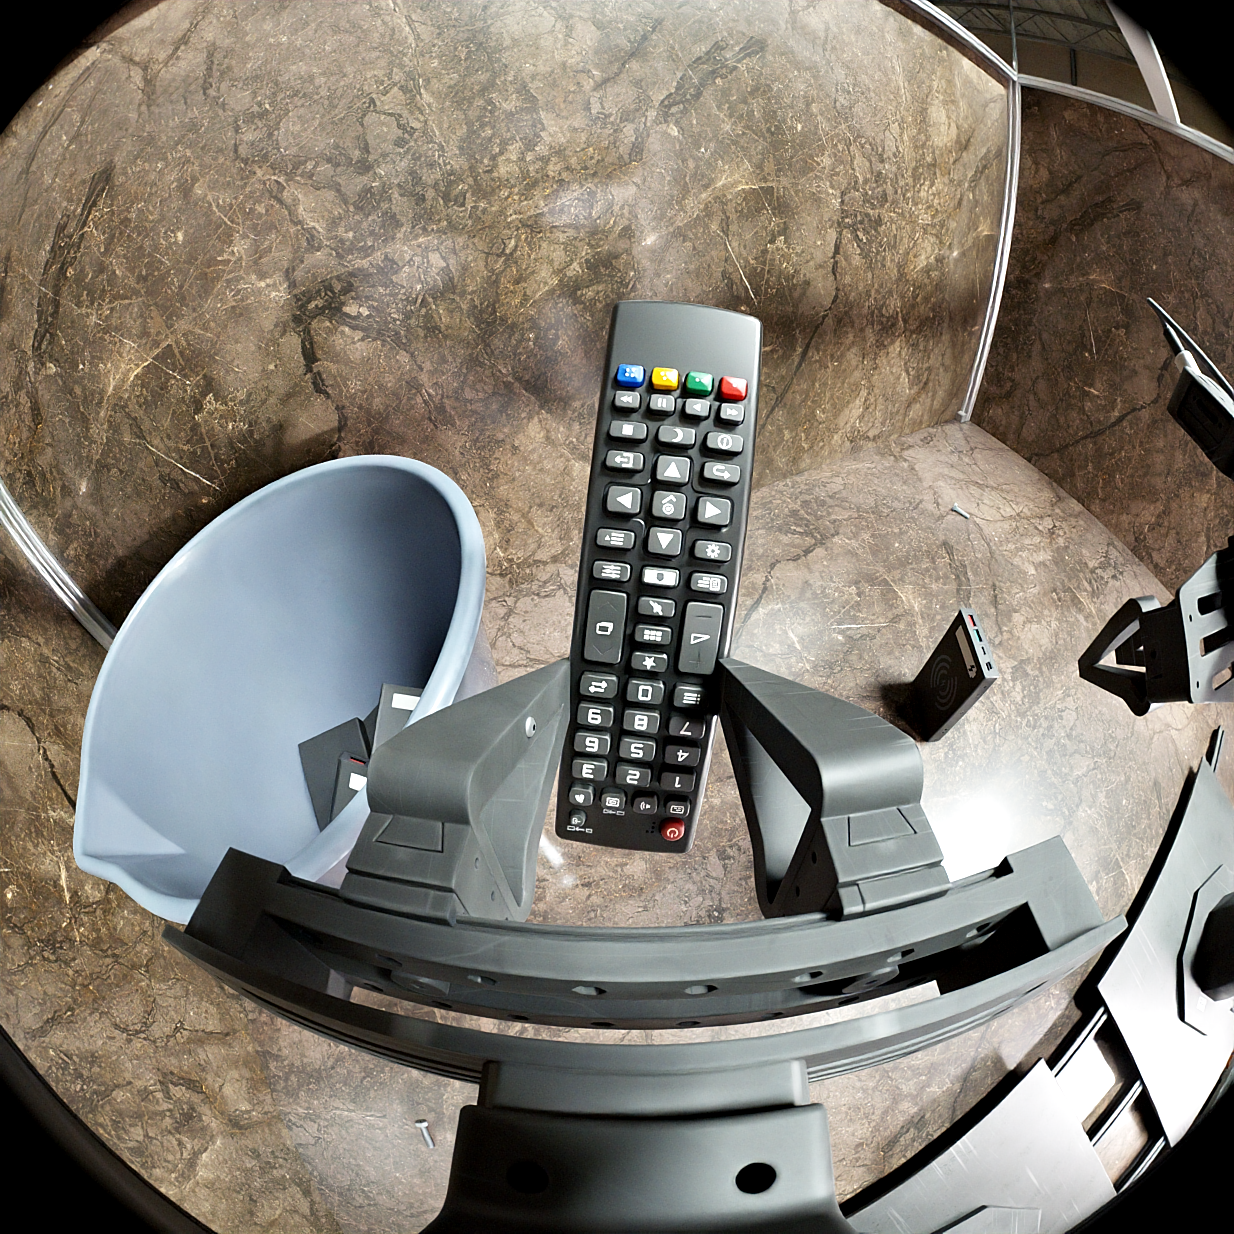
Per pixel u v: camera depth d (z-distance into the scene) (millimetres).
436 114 200
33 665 187
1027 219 409
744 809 110
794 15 177
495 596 572
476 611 194
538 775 112
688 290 406
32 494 184
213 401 269
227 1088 152
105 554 272
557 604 555
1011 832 317
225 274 209
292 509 308
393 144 206
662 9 168
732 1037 258
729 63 224
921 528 585
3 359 100
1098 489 549
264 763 336
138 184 109
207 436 284
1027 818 320
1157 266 231
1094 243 319
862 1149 159
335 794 299
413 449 401
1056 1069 132
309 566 342
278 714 362
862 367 580
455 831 68
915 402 691
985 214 434
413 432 390
